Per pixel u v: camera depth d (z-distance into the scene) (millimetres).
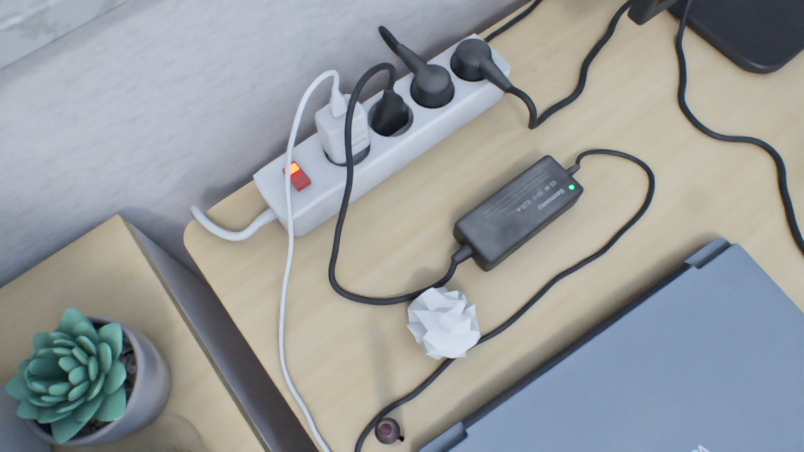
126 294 435
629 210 468
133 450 388
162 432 392
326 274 450
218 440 390
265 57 467
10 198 404
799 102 511
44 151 393
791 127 500
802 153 489
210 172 539
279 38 461
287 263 429
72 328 345
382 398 410
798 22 532
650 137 497
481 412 384
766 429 374
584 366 394
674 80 523
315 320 434
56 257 448
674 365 393
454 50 488
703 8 541
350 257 455
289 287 446
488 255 424
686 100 513
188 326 427
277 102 524
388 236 462
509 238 429
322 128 403
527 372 416
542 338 426
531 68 531
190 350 416
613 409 381
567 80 524
